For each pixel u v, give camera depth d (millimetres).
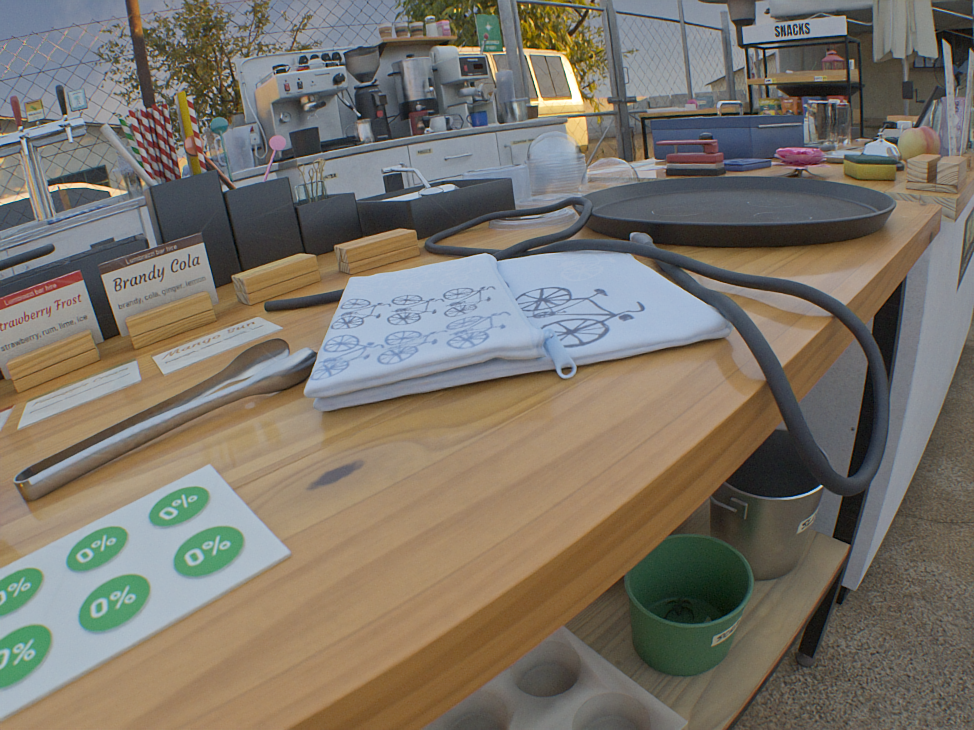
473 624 123
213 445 216
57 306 345
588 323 261
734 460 196
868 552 771
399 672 111
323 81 2157
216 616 126
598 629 618
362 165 2171
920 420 856
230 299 472
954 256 808
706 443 176
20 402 307
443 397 230
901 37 2939
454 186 709
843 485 192
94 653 112
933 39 2855
